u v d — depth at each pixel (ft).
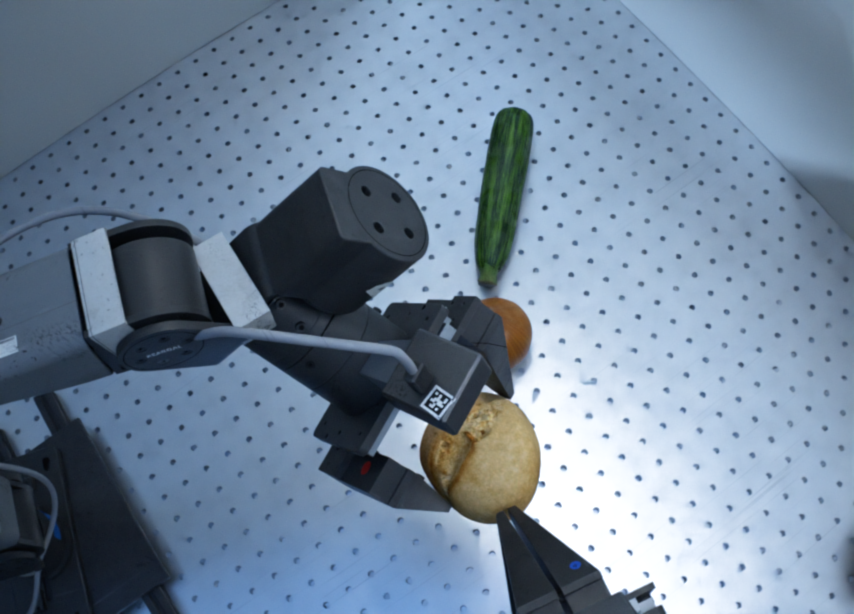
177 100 3.521
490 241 3.075
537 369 3.045
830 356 2.993
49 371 1.524
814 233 3.156
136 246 1.542
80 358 1.521
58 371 1.535
